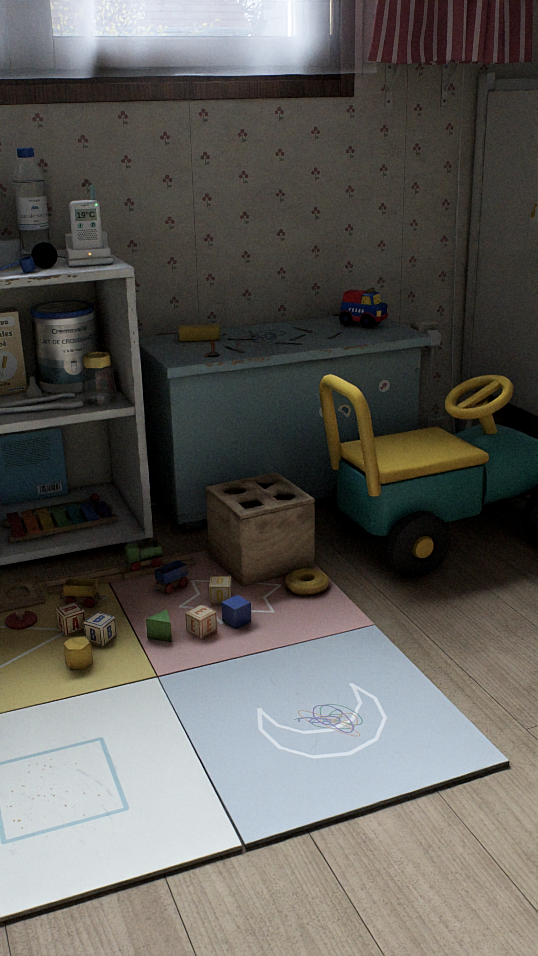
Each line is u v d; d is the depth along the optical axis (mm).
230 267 2118
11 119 1838
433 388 2444
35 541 1886
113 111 1905
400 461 1772
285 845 1153
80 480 2143
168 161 1983
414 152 2189
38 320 1860
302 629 1610
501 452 1850
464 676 1483
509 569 1814
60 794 1235
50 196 1917
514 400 2247
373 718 1375
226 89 1967
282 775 1262
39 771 1278
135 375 1796
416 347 2036
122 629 1621
